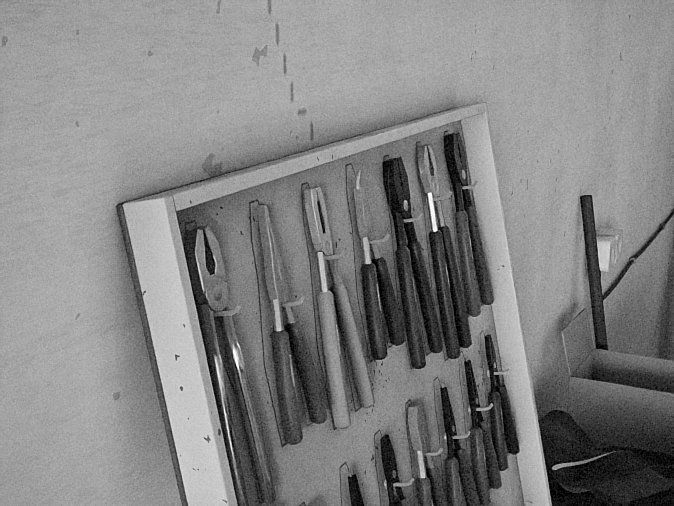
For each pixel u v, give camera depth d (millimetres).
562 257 2001
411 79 1199
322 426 942
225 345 816
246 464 827
